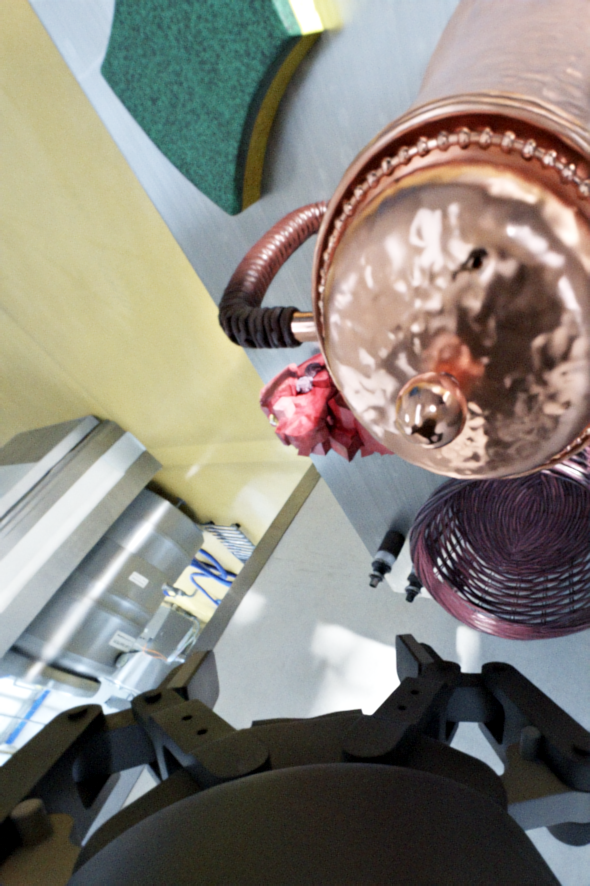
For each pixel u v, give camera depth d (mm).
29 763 75
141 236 784
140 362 1160
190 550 2112
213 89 133
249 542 2106
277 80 134
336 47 129
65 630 1595
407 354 72
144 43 127
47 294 1027
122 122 171
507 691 111
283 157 165
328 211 64
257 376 1052
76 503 1470
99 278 920
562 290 55
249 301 104
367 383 82
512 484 307
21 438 1852
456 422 68
